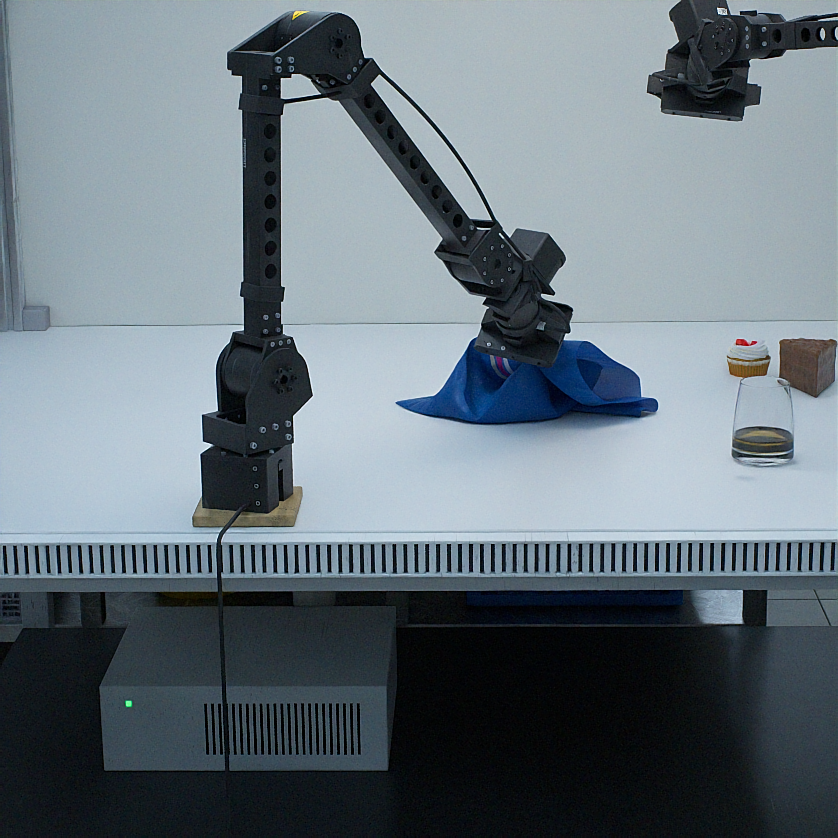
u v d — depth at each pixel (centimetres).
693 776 293.6
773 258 340.9
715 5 271.1
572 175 338.3
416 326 343.2
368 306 344.9
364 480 256.6
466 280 263.8
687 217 339.5
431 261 342.7
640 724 311.7
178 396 299.3
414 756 301.6
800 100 334.0
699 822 279.3
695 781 291.9
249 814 283.7
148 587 240.8
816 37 251.9
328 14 234.7
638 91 334.4
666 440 272.7
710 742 304.9
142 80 336.3
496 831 277.6
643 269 342.0
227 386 242.4
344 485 254.7
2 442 276.2
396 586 239.9
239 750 296.5
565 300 343.7
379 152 249.7
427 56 334.0
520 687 326.6
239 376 239.8
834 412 285.5
